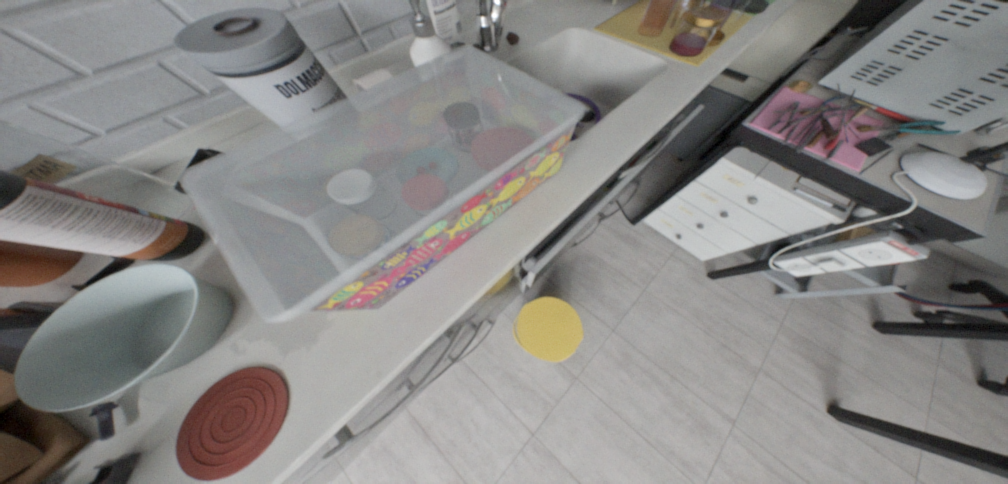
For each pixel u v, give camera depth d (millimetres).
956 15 504
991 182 549
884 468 868
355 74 477
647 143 573
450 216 227
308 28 397
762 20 601
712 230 1015
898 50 577
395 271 232
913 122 627
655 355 1036
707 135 1282
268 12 269
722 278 1126
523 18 607
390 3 451
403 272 247
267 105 287
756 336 1070
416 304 284
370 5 433
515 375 1002
